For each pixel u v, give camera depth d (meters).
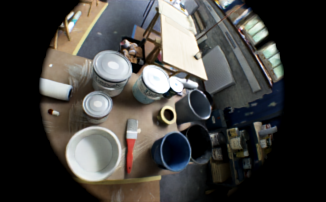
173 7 1.791
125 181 1.020
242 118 1.678
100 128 0.349
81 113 0.439
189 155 0.489
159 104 0.679
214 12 2.676
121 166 0.434
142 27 2.320
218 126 1.838
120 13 2.143
